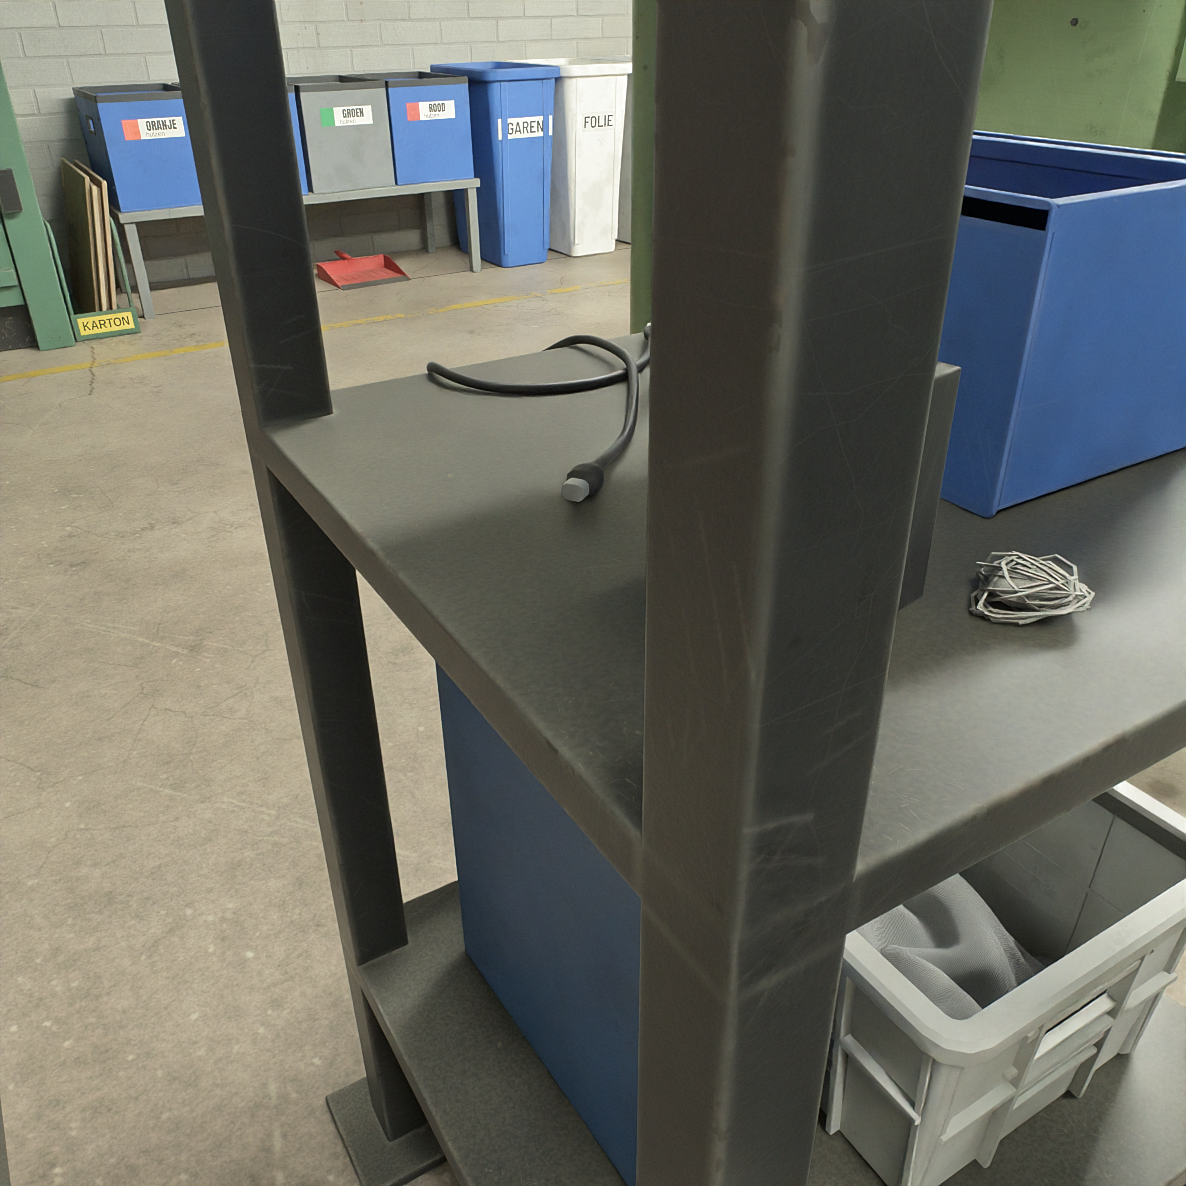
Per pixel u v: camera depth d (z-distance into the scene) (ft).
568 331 9.523
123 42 10.269
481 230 11.911
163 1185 2.682
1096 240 1.262
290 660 2.069
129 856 3.720
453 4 11.727
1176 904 1.794
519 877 1.957
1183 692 1.052
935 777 0.943
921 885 0.904
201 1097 2.897
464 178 11.124
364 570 1.407
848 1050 1.838
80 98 9.800
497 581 1.270
